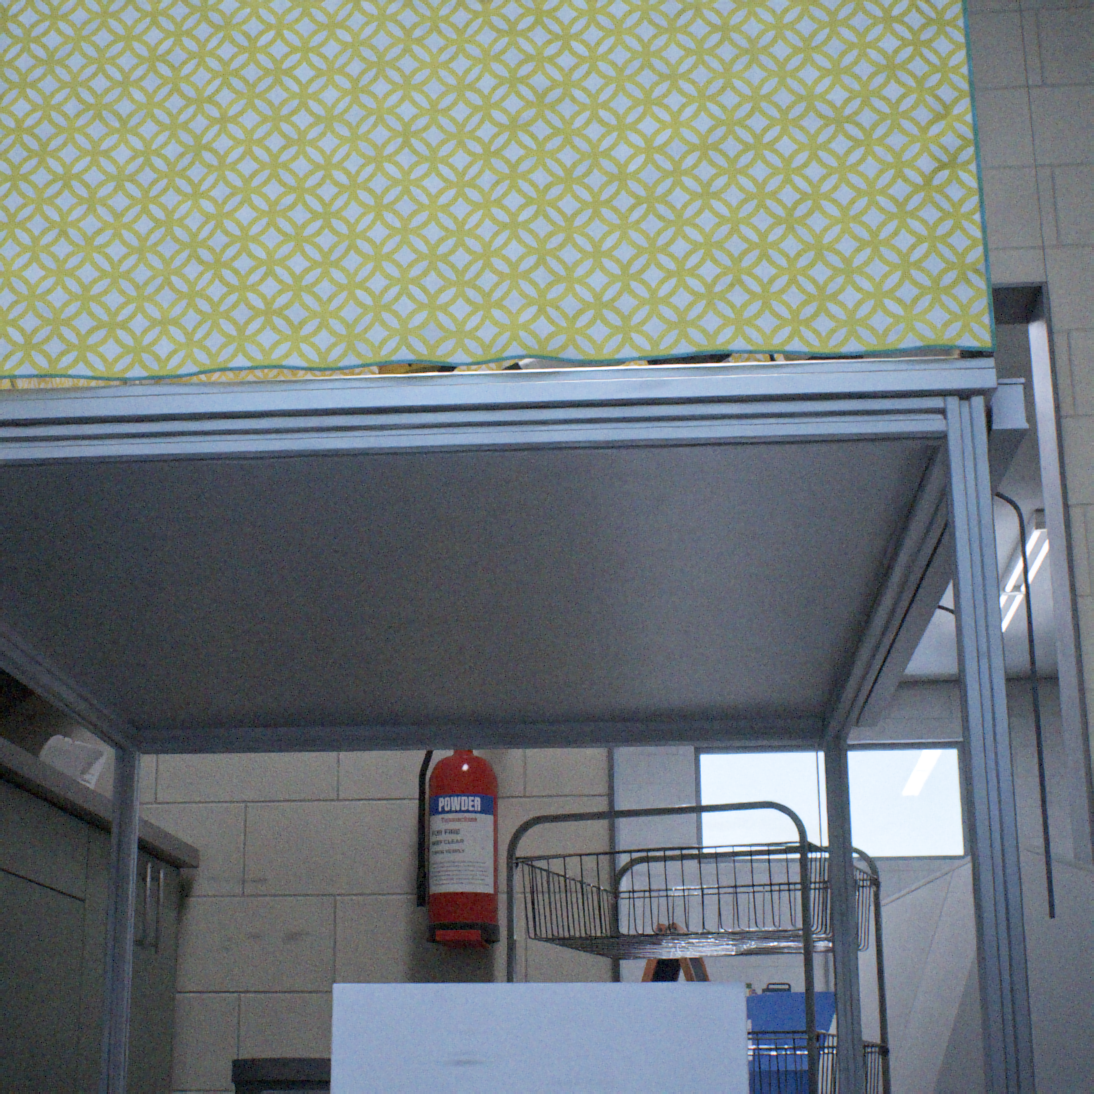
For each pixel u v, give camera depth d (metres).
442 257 1.667
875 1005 4.163
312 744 2.896
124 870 2.873
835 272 1.633
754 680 2.604
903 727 13.350
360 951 4.224
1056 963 3.485
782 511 1.910
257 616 2.300
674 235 1.649
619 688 2.653
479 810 4.113
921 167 1.642
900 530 1.926
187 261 1.695
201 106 1.732
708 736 2.838
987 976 1.479
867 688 2.501
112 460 1.679
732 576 2.129
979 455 1.592
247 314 1.665
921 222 1.628
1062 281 4.429
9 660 2.378
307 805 4.328
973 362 1.608
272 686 2.652
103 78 1.752
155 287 1.694
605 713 2.807
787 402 1.621
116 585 2.175
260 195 1.696
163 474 1.814
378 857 4.275
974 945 3.512
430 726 2.885
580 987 1.679
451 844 4.090
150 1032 4.012
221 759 4.383
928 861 13.083
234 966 4.251
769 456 1.757
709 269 1.633
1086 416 4.336
